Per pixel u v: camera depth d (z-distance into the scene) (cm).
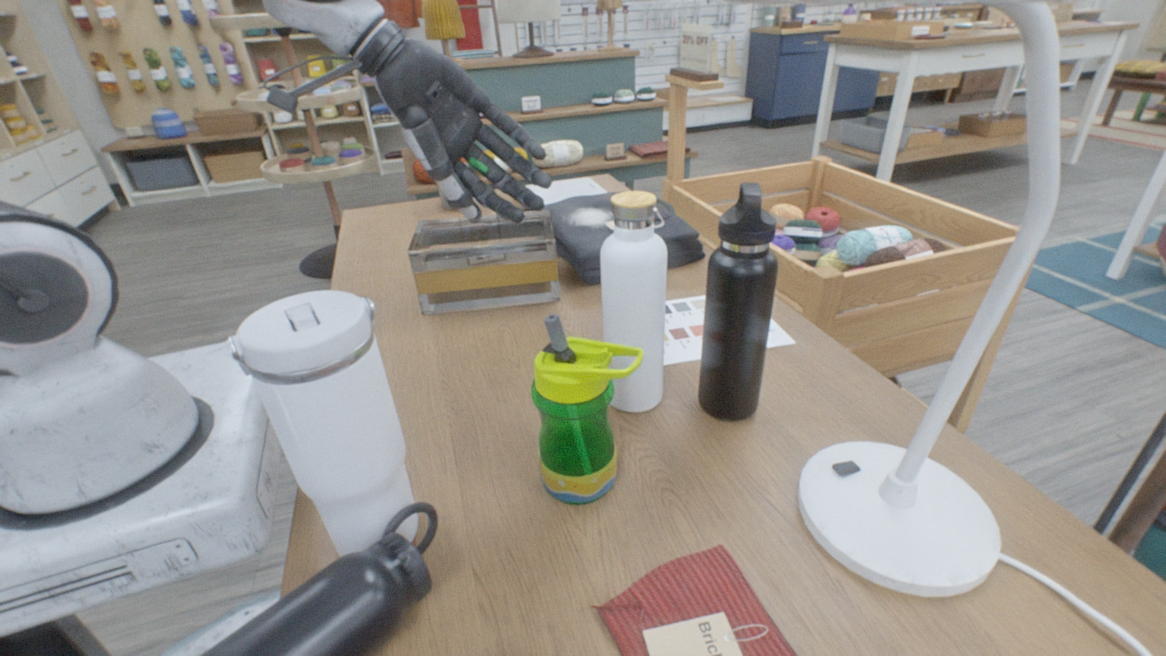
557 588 48.1
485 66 269.7
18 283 38.4
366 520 47.0
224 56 397.1
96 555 43.3
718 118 532.8
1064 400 179.1
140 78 394.7
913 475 49.7
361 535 47.7
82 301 41.8
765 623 44.3
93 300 42.7
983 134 385.1
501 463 61.3
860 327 111.2
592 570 49.4
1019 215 317.1
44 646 61.0
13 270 38.1
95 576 43.9
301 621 38.4
